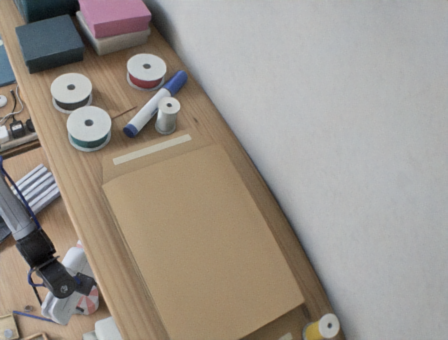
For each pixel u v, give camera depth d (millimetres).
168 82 546
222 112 539
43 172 1304
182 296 393
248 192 447
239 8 401
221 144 518
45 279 887
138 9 550
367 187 313
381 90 256
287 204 460
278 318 404
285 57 365
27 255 873
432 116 208
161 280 401
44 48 557
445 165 208
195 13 496
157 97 532
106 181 462
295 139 403
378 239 313
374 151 290
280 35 357
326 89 325
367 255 335
